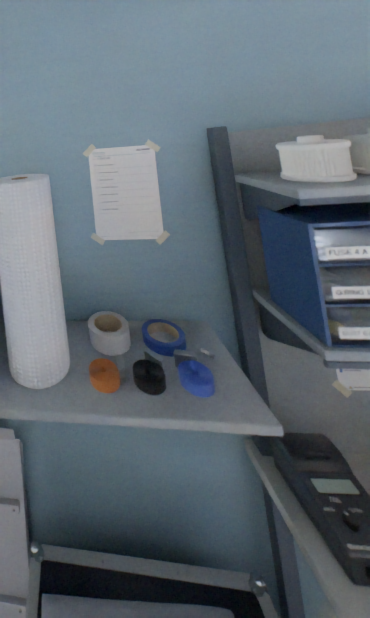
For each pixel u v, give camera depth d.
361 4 0.808
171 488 0.847
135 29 0.918
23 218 0.702
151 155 0.893
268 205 0.699
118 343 0.756
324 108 0.814
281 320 0.672
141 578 0.726
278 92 0.837
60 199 0.941
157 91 0.899
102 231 0.911
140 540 0.856
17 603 0.824
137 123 0.906
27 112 0.973
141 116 0.904
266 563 0.796
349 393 0.745
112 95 0.923
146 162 0.895
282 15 0.843
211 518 0.825
